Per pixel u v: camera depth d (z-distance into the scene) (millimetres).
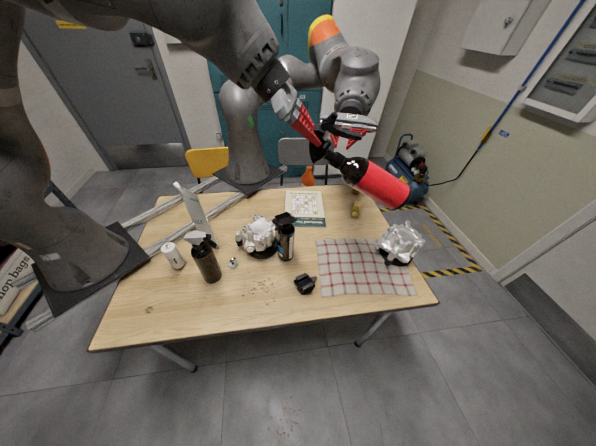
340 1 1425
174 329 641
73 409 1051
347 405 1081
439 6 1878
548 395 1125
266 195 1103
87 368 1169
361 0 1436
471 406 1087
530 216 1357
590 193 1100
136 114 2159
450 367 1205
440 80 1930
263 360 1211
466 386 1145
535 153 1307
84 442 973
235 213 1003
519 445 992
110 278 715
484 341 1303
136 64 1882
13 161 483
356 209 1009
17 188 482
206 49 315
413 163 1995
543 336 1330
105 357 1207
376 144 2773
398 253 764
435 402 1096
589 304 1138
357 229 946
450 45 1805
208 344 1263
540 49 1245
